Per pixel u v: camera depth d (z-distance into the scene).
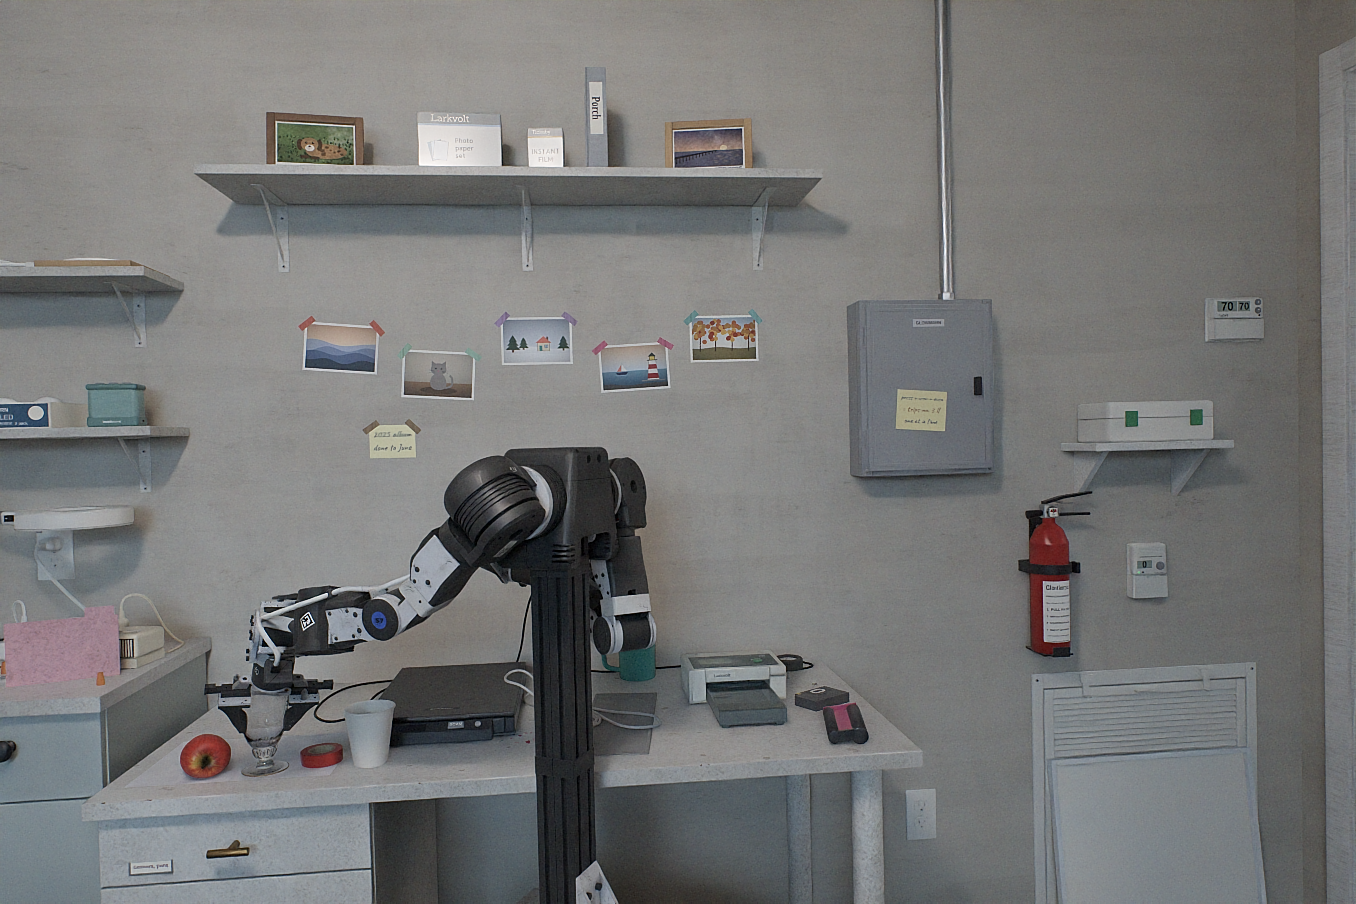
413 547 1.947
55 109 1.854
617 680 1.899
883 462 1.953
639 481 1.437
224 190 1.791
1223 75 2.127
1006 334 2.082
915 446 1.960
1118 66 2.099
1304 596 2.161
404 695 1.667
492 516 1.099
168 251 1.883
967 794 2.092
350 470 1.930
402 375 1.937
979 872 2.098
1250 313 2.118
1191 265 2.128
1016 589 2.096
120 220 1.871
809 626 2.044
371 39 1.919
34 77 1.849
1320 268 2.090
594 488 1.268
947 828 2.088
